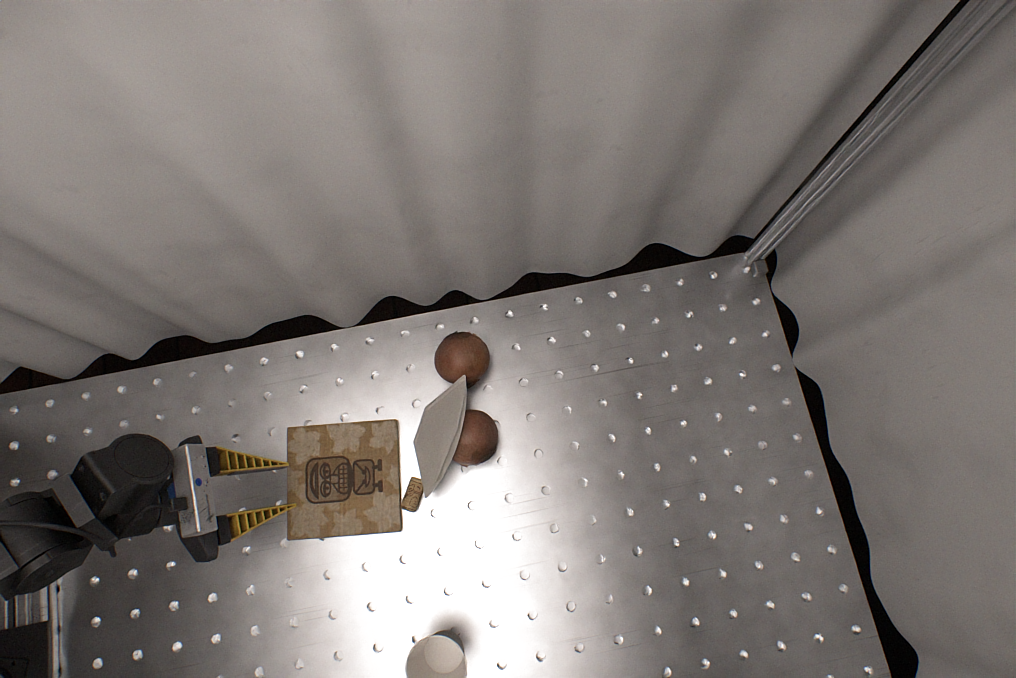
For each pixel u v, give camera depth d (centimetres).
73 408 92.6
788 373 93.8
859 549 173.7
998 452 61.0
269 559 87.6
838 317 83.5
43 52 40.1
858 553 173.5
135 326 88.0
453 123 54.1
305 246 70.2
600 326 95.6
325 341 95.0
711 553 87.7
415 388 93.3
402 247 75.2
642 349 94.7
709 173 77.2
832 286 84.0
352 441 90.2
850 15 51.0
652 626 85.5
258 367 94.1
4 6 36.4
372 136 53.6
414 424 92.1
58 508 61.6
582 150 65.1
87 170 52.0
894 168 67.9
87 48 39.3
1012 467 60.0
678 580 86.9
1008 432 58.9
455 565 87.4
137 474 61.2
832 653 84.6
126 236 62.3
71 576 87.0
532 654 84.6
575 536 88.3
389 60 47.1
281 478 90.2
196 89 45.0
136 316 84.9
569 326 95.6
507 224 76.2
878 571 85.2
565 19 47.2
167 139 48.7
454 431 83.3
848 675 84.0
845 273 80.2
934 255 65.0
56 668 83.6
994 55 54.1
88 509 59.5
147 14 38.5
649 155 66.8
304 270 74.5
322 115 50.8
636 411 92.5
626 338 95.1
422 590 86.6
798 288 90.7
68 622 85.6
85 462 59.3
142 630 85.3
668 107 59.0
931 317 65.2
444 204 69.3
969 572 68.7
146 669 84.2
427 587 86.7
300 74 46.1
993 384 60.4
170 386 93.4
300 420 92.2
